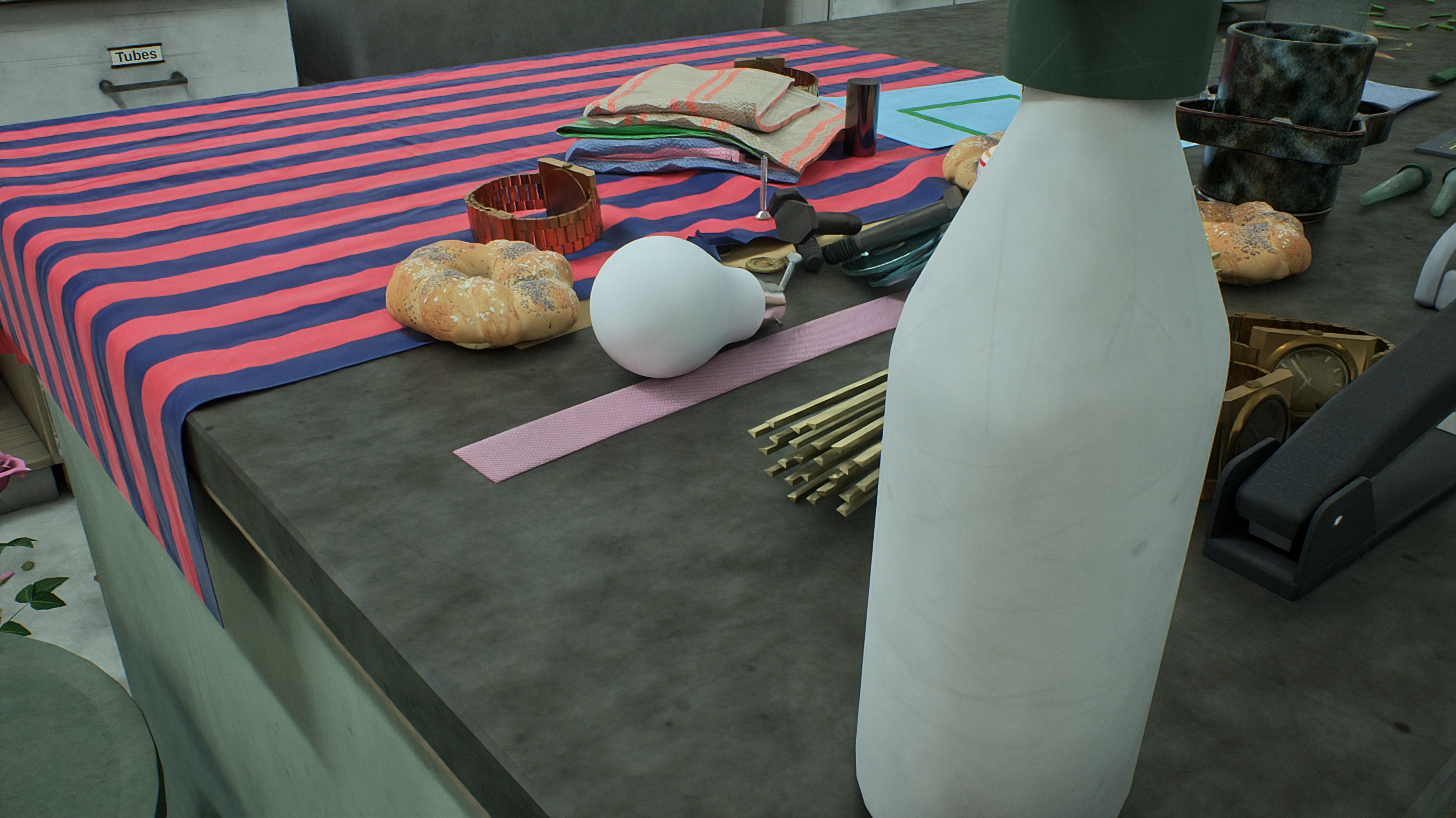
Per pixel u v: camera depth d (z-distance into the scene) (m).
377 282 0.584
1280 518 0.354
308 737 0.536
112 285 0.566
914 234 0.596
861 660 0.328
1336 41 0.701
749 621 0.343
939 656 0.235
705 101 0.751
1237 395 0.399
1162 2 0.194
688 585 0.359
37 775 0.709
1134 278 0.206
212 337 0.518
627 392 0.478
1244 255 0.588
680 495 0.407
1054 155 0.207
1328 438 0.369
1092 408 0.204
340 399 0.469
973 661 0.231
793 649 0.332
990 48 1.228
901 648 0.244
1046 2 0.202
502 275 0.527
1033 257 0.207
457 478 0.415
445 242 0.549
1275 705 0.314
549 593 0.354
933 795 0.250
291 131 0.857
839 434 0.389
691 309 0.458
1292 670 0.327
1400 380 0.384
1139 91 0.201
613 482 0.414
